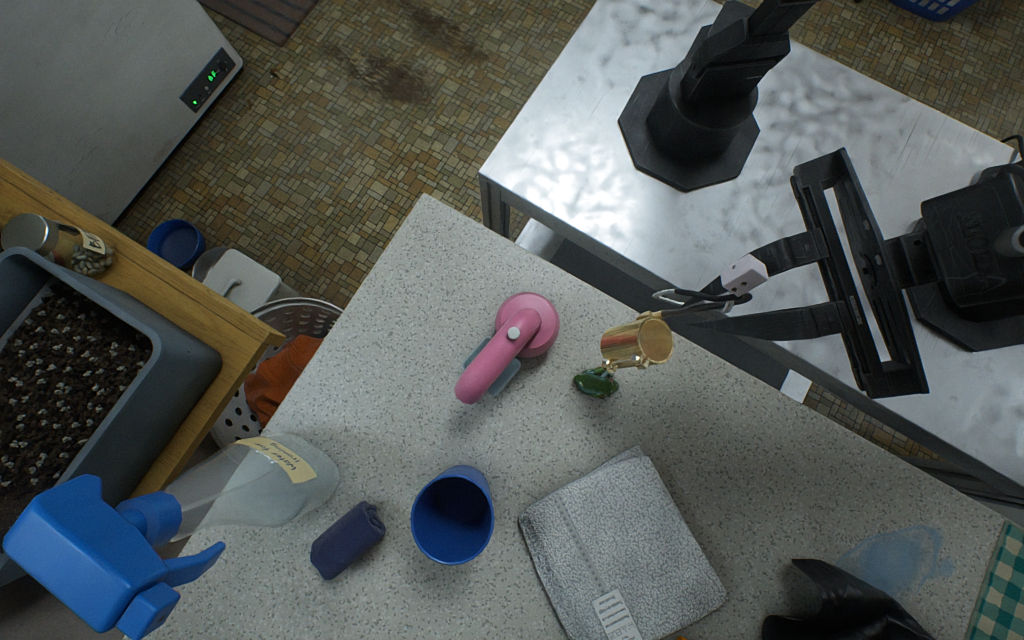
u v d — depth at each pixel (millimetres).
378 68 1517
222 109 1486
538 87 655
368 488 424
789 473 426
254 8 1564
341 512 420
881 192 618
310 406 440
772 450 431
